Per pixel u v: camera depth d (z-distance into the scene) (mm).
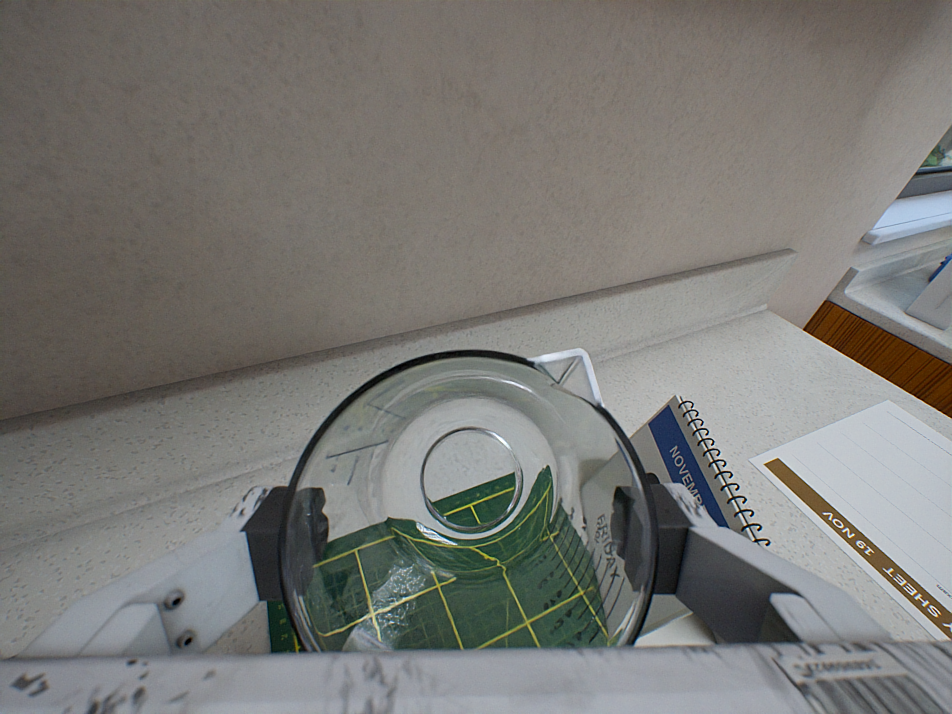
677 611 253
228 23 205
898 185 698
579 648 51
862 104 503
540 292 437
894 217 837
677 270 537
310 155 257
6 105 187
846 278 839
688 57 344
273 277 293
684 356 569
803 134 484
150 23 193
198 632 74
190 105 217
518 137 316
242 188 251
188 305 278
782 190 537
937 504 422
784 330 651
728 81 380
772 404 513
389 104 260
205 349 302
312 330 335
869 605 337
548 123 320
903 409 534
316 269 305
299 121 244
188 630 73
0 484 274
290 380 333
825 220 650
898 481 439
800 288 775
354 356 351
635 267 489
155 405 292
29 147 199
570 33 286
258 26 210
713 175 453
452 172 308
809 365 586
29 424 266
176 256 257
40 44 181
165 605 68
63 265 233
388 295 349
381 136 270
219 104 222
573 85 311
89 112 201
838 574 354
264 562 83
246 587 82
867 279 874
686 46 336
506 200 346
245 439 349
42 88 189
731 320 657
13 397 262
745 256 599
